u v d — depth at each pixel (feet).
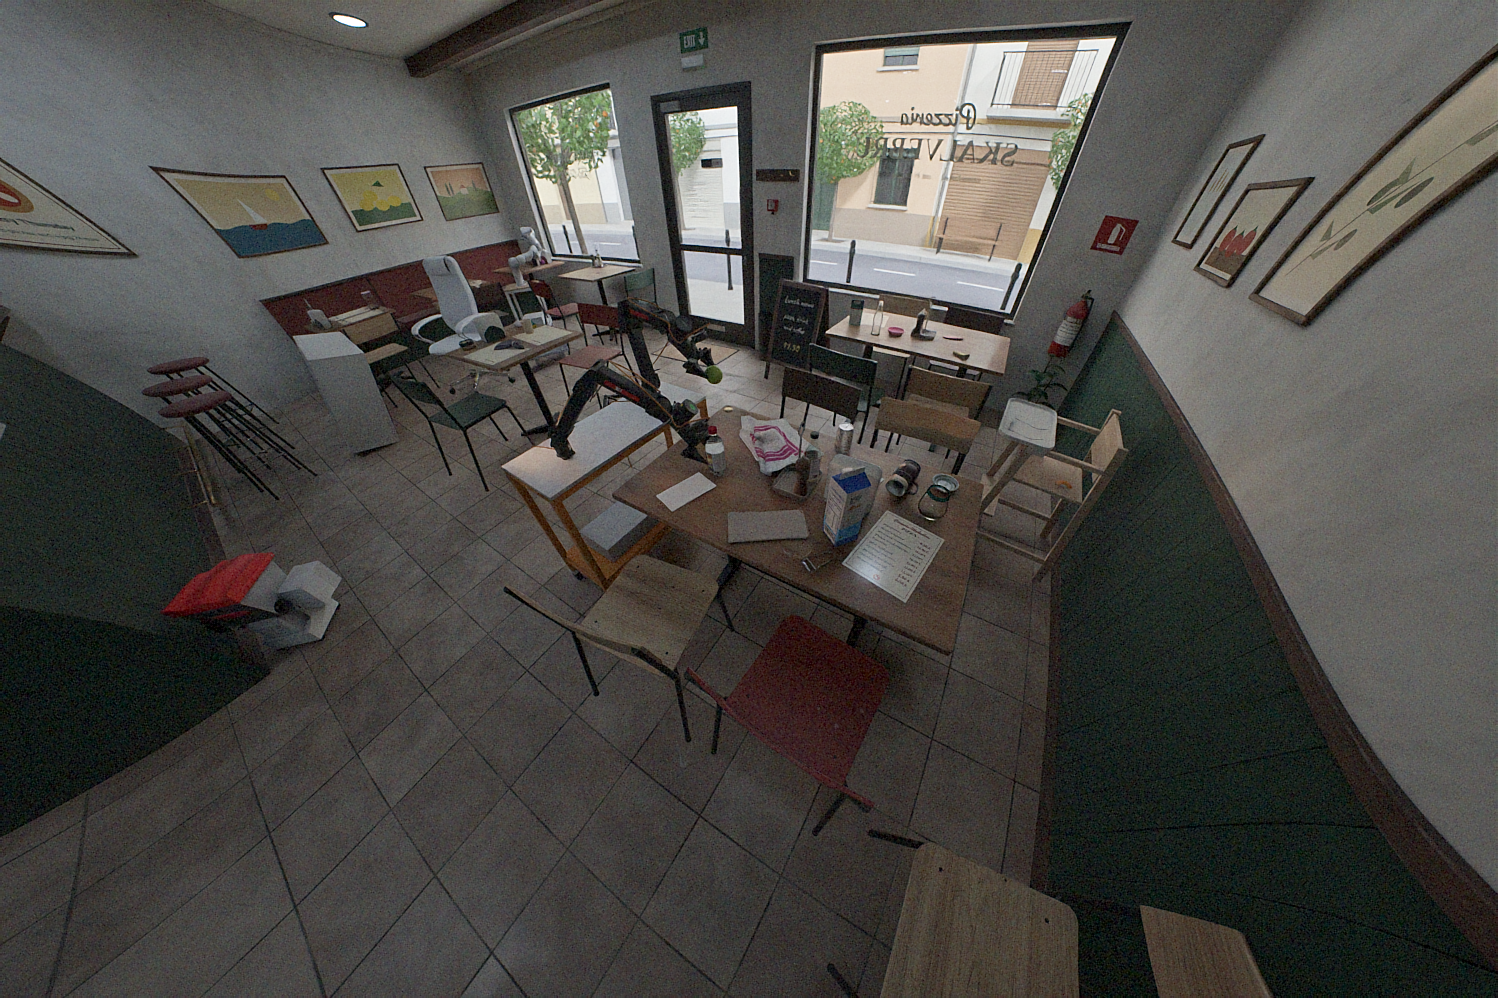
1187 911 1.926
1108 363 7.104
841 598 3.184
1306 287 2.800
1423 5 2.930
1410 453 1.804
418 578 6.076
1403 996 1.282
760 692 3.504
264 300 9.777
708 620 5.658
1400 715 1.500
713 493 4.151
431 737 4.288
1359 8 3.519
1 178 6.974
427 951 2.879
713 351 13.406
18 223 7.128
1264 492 2.662
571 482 4.102
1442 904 1.255
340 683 4.674
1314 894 1.506
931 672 5.076
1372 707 1.586
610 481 8.043
